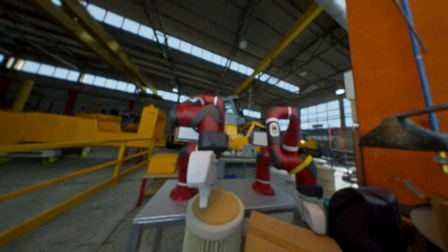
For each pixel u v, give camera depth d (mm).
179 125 338
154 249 769
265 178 843
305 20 4359
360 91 1159
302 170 439
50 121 3032
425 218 477
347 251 321
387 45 1028
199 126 324
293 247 304
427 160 776
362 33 1212
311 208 379
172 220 505
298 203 479
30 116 2907
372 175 1001
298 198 455
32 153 2868
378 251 276
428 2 861
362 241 296
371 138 297
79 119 3260
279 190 892
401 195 851
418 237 562
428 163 772
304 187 429
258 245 300
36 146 1010
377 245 282
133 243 454
